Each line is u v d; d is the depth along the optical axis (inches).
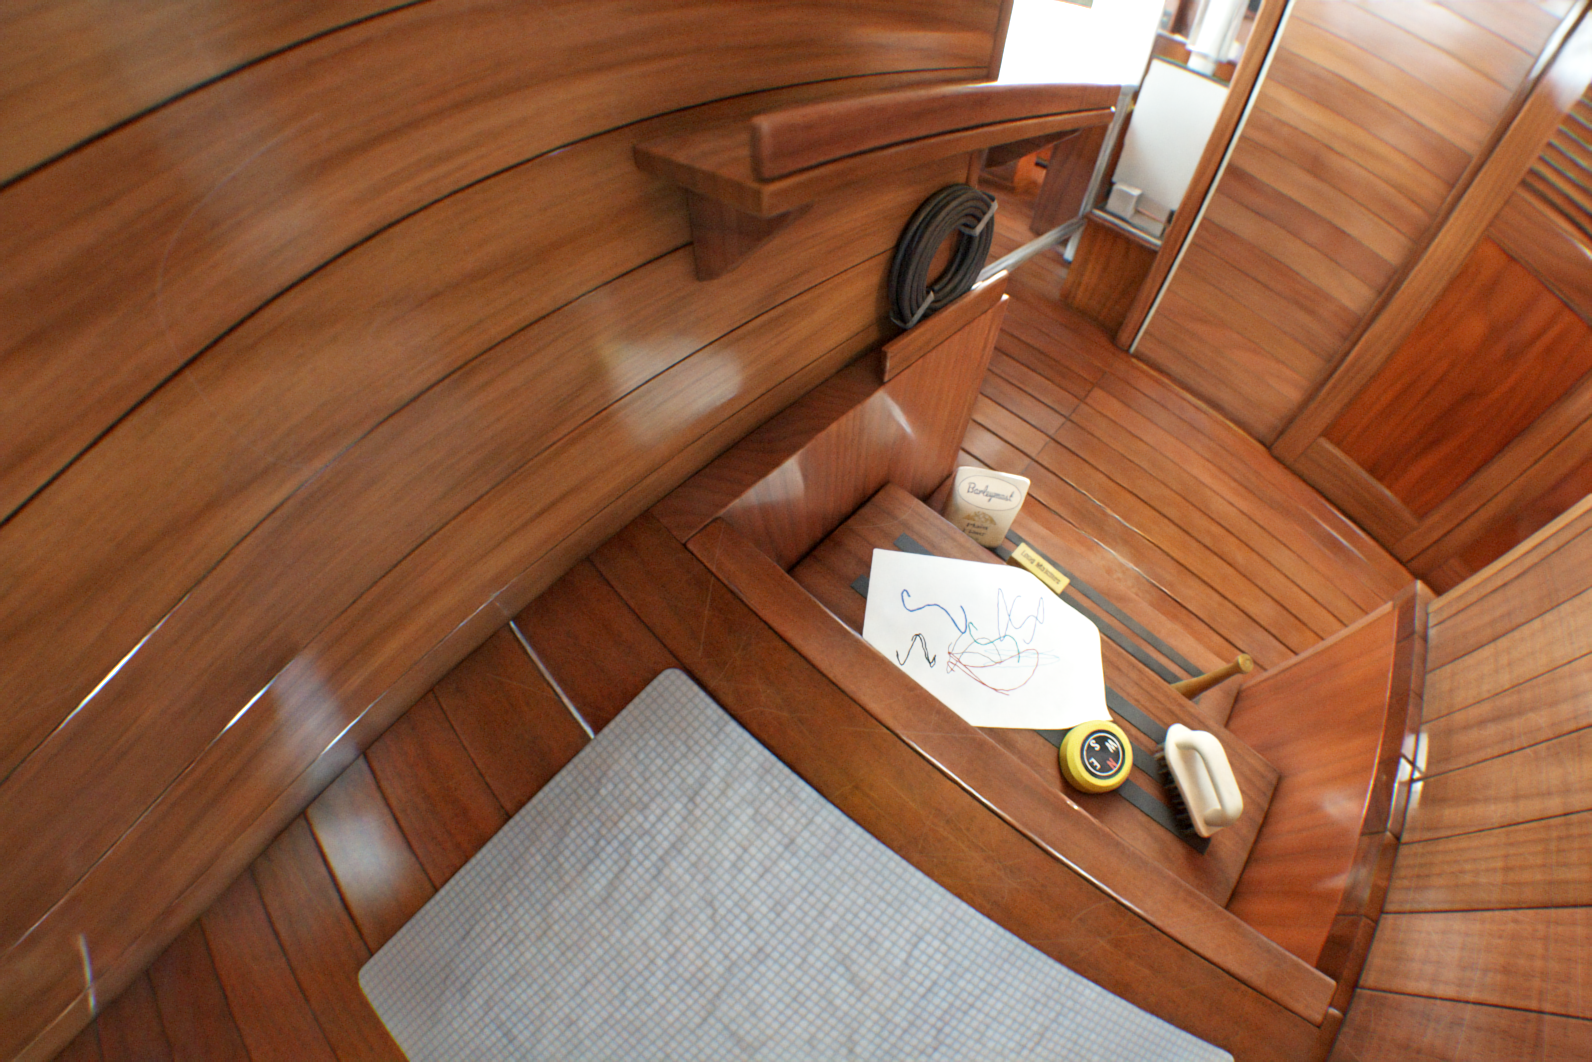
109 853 4.04
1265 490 52.53
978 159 19.09
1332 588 45.36
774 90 10.61
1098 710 21.88
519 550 13.41
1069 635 24.11
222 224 3.76
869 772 13.14
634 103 8.37
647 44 7.59
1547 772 7.07
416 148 5.75
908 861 11.84
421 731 11.99
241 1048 4.80
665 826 11.56
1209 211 45.53
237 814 7.42
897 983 9.78
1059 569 35.25
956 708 21.85
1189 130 45.01
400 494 9.29
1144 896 11.20
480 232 7.72
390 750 11.44
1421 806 11.35
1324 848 14.08
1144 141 49.50
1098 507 48.68
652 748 12.67
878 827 12.31
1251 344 51.40
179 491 4.74
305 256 5.21
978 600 24.83
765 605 15.58
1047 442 53.28
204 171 3.15
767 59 9.78
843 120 7.79
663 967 9.47
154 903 5.09
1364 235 34.81
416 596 10.95
